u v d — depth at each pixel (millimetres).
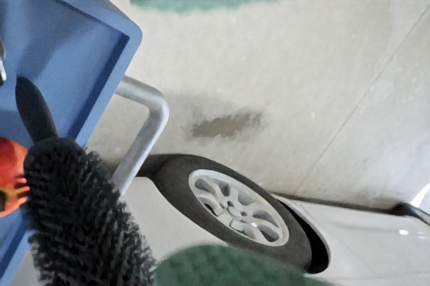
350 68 1912
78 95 352
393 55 2056
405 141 2774
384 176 2937
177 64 1345
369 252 1702
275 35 1518
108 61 342
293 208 1727
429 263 2059
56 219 177
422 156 3125
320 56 1737
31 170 207
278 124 1858
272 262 73
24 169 204
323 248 1558
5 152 302
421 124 2756
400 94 2338
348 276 1337
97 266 160
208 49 1381
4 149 303
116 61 331
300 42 1616
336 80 1907
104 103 346
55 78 332
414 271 1806
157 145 1511
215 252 77
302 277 67
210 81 1470
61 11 304
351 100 2084
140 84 368
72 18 311
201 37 1336
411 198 3586
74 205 180
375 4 1737
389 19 1855
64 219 181
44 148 219
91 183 195
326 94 1929
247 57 1503
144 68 1284
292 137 1986
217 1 62
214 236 1079
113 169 1461
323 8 1576
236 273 70
